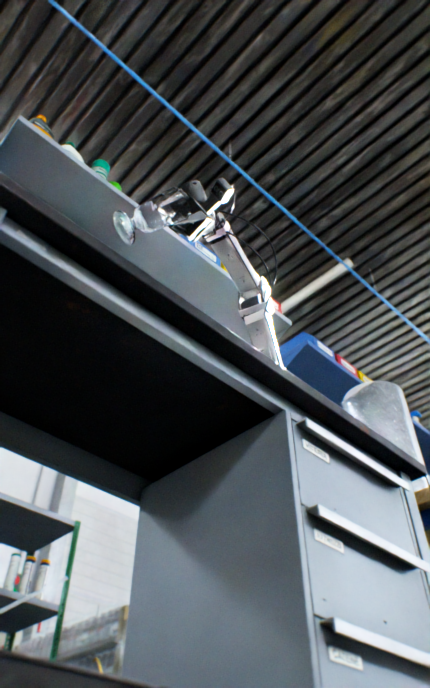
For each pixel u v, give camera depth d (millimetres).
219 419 1262
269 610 941
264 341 1467
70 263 928
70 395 1209
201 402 1217
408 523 1292
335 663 870
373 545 1128
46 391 1201
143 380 1167
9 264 949
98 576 5810
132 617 1199
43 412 1257
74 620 5322
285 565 963
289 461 1081
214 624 1016
